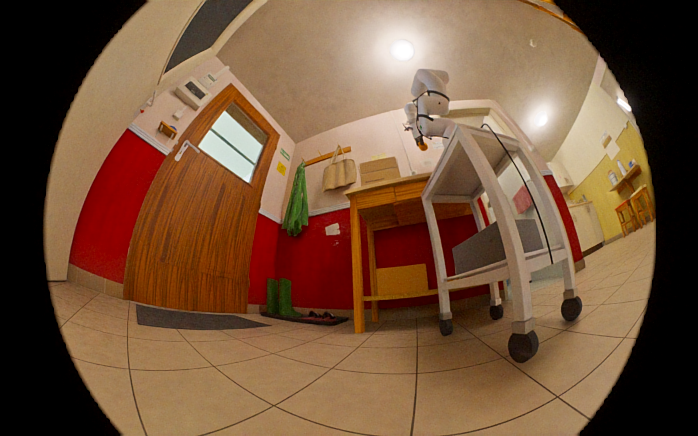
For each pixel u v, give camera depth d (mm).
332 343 550
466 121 1713
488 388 128
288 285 1177
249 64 994
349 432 110
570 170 1295
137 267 409
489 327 417
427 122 596
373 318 1022
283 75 1224
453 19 519
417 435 88
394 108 1707
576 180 1188
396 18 667
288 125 1882
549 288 545
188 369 159
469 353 283
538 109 1034
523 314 175
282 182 1855
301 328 812
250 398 154
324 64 1173
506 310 544
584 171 906
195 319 536
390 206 1128
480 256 382
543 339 163
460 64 990
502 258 294
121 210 340
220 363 241
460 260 489
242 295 1100
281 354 394
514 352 168
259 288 1311
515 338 179
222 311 896
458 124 350
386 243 1240
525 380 94
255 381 213
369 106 1697
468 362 241
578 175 1098
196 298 740
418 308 995
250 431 81
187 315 557
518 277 205
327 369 319
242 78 1123
